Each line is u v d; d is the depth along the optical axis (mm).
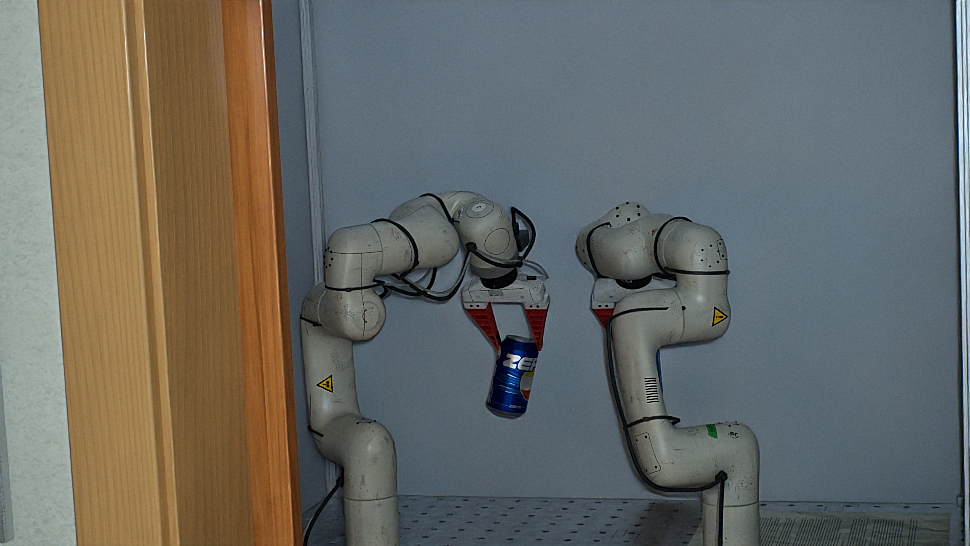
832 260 3277
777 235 3295
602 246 2746
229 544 1467
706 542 2608
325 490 3542
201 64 1429
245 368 1526
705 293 2612
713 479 2576
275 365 1519
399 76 3432
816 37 3236
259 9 1485
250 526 1508
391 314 3492
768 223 3297
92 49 1330
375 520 2715
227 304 1470
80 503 1377
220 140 1461
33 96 1365
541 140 3380
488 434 3474
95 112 1335
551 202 3390
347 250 2665
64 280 1358
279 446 1527
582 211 3378
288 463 1527
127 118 1329
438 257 2734
